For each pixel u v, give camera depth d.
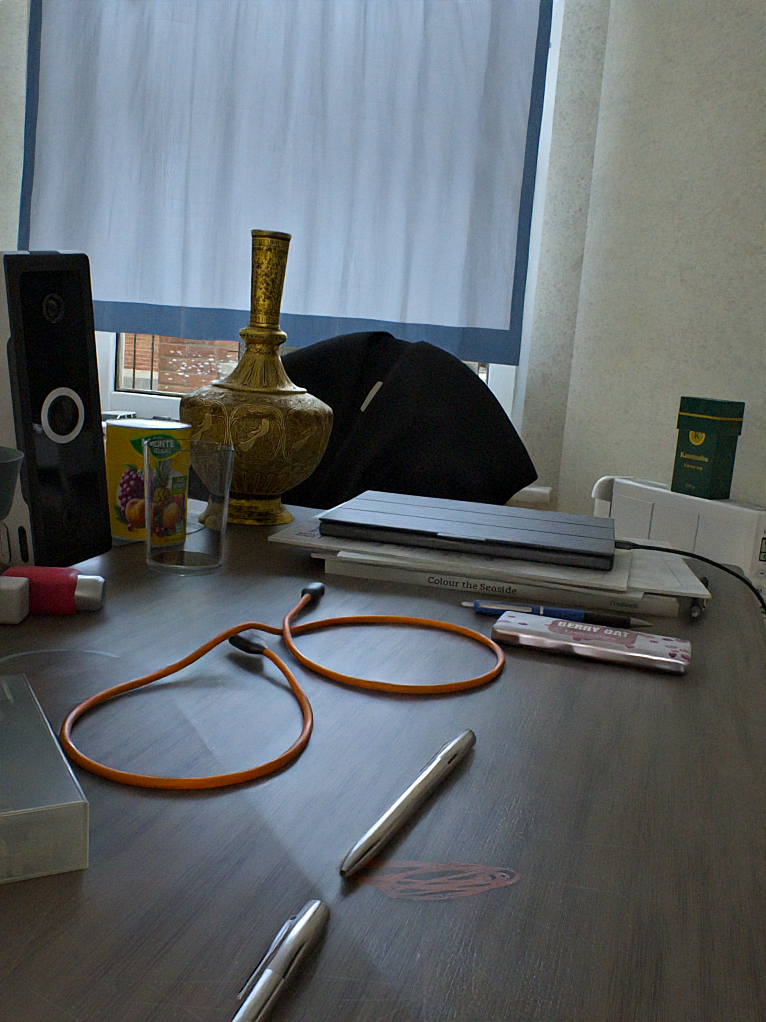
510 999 0.293
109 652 0.570
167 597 0.693
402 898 0.342
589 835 0.398
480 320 2.147
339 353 1.407
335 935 0.318
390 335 1.442
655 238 1.976
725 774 0.467
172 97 2.288
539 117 2.049
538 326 2.215
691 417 1.784
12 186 2.498
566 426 2.230
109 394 2.670
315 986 0.292
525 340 2.365
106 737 0.454
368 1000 0.287
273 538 0.813
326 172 2.209
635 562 0.842
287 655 0.590
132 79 2.266
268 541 0.901
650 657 0.610
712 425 1.745
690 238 1.896
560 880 0.362
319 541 0.813
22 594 0.604
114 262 2.366
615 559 0.835
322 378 1.407
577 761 0.470
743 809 0.431
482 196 2.108
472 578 0.775
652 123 1.973
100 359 2.659
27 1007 0.272
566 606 0.755
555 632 0.634
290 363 1.421
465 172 2.132
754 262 1.767
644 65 1.986
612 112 2.071
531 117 2.049
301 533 0.839
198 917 0.322
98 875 0.341
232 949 0.306
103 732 0.460
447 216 2.147
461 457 1.345
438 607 0.723
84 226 2.380
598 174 2.115
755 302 1.768
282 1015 0.278
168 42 2.262
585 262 2.159
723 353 1.835
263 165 2.245
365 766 0.446
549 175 2.156
